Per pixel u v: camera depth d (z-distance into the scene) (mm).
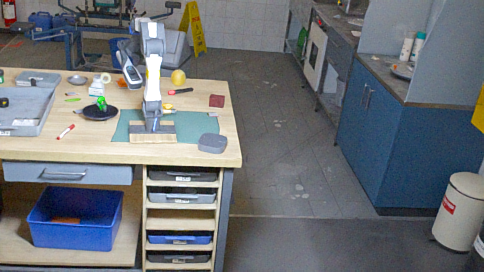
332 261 2745
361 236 2981
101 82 2327
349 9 4477
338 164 3769
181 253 2351
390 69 3301
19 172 1914
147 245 2206
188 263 2300
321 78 4495
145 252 2218
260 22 6083
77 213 2555
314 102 4873
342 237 2951
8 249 2264
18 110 2125
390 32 3531
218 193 2083
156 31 1905
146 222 2166
